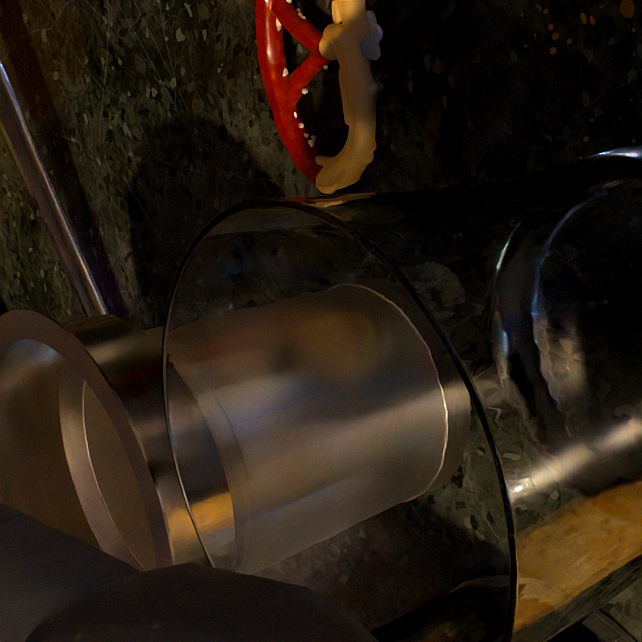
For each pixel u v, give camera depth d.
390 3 0.321
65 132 0.456
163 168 0.414
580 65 0.281
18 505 0.332
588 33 0.278
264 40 0.341
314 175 0.338
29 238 0.496
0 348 0.309
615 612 0.312
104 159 0.440
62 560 0.056
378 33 0.323
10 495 0.331
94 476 0.338
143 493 0.272
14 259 0.510
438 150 0.321
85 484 0.339
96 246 0.458
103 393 0.275
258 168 0.377
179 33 0.391
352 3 0.313
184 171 0.406
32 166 0.439
